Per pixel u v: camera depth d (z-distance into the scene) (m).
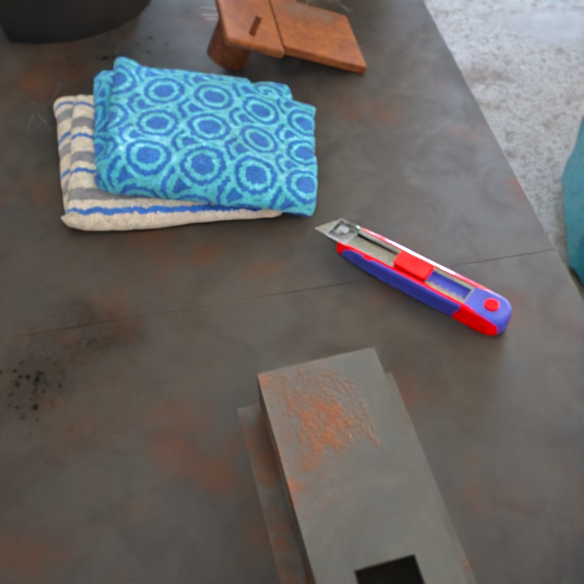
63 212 0.737
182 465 0.578
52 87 0.852
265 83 0.818
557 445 0.582
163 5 0.944
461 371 0.623
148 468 0.577
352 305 0.665
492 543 0.538
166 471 0.575
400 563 0.531
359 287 0.676
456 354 0.633
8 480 0.573
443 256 0.696
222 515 0.554
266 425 0.589
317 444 0.537
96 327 0.656
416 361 0.629
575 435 0.587
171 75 0.764
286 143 0.749
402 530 0.499
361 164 0.769
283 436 0.541
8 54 0.890
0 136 0.804
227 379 0.622
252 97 0.771
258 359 0.633
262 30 0.809
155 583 0.526
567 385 0.613
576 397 0.607
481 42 2.382
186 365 0.631
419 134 0.795
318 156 0.778
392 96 0.832
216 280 0.684
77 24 0.884
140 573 0.530
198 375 0.625
